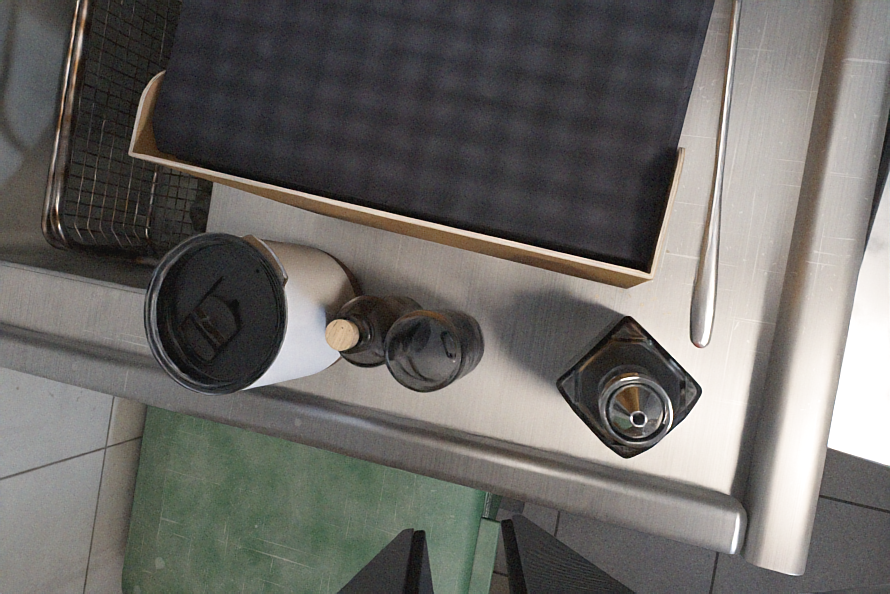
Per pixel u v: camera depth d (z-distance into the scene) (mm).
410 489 640
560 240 215
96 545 800
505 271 383
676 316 358
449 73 228
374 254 404
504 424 382
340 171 232
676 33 213
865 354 412
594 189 215
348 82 235
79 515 763
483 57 226
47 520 717
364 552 651
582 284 372
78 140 584
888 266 409
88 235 611
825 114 325
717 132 354
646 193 211
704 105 356
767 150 348
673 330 359
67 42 557
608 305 368
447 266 392
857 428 412
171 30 668
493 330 384
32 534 700
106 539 816
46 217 553
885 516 1096
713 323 352
